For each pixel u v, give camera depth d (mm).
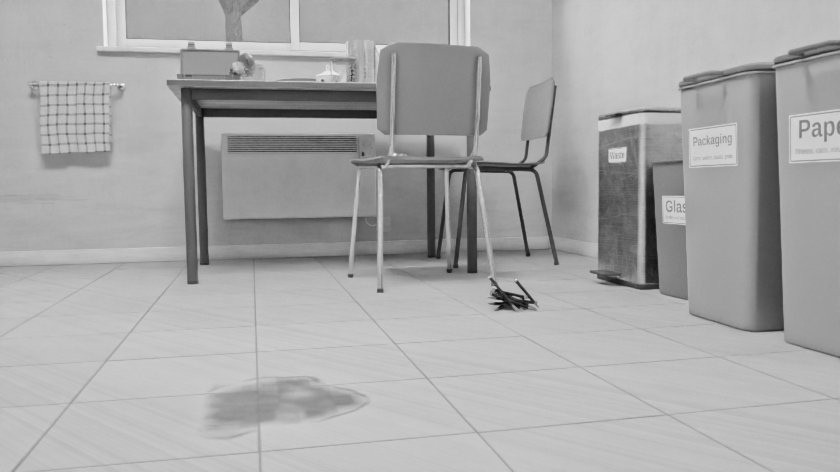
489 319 1899
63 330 1809
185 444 992
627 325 1794
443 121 2437
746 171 1657
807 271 1494
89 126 3343
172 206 3517
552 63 3896
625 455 934
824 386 1234
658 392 1215
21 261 3372
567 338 1651
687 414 1096
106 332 1778
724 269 1761
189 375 1362
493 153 3863
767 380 1277
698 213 1855
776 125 1641
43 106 3291
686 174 1898
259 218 3542
